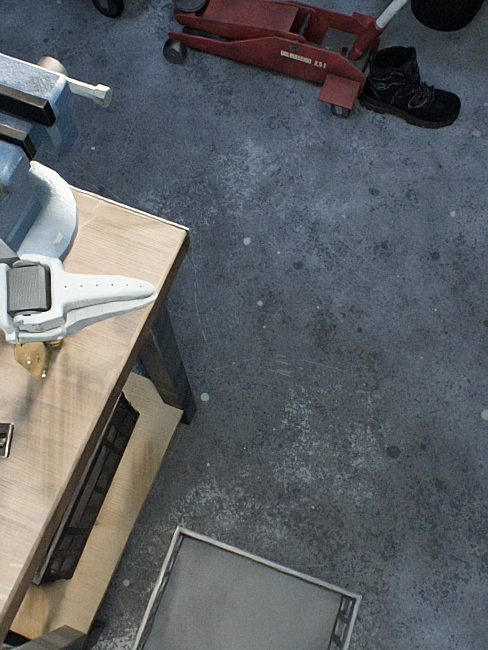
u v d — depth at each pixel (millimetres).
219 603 1417
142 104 1884
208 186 1790
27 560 612
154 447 1352
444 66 1941
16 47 1953
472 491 1510
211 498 1500
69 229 715
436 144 1844
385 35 1981
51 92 615
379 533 1476
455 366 1615
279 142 1842
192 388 1590
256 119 1869
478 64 1945
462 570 1450
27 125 660
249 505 1495
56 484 636
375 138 1850
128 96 1894
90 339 688
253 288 1685
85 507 1188
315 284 1690
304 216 1760
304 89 1908
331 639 1376
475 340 1640
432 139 1850
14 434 652
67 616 1238
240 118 1870
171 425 1368
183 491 1505
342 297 1678
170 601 1417
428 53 1958
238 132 1853
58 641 1090
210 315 1657
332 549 1463
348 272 1703
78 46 1956
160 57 1944
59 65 696
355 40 1770
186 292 1679
